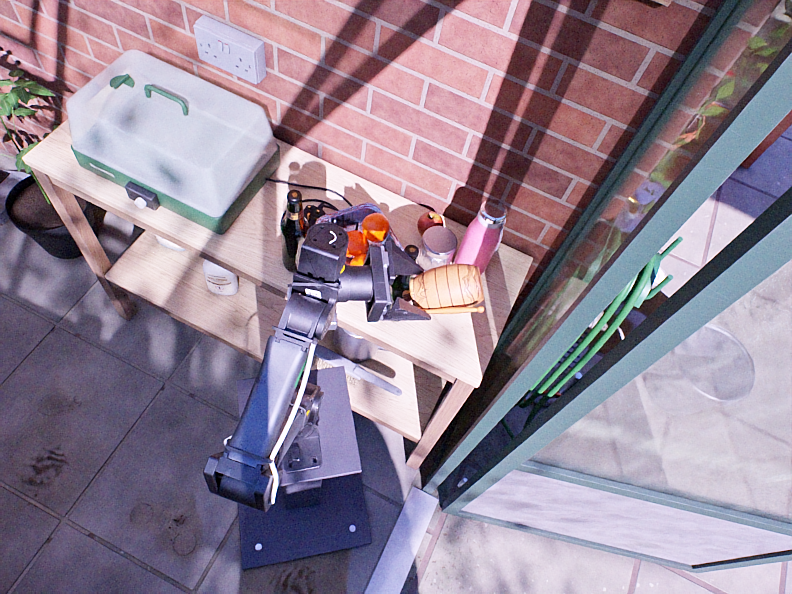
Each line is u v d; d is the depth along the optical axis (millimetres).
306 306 811
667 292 2341
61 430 1762
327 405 1212
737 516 1235
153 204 1253
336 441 1177
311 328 802
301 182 1378
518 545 1779
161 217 1277
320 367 1661
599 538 1708
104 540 1635
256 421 781
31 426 1756
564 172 1137
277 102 1344
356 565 1688
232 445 771
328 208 1351
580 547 1801
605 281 712
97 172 1294
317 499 1670
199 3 1213
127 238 2123
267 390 789
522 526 1753
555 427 1010
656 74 909
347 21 1086
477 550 1756
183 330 1976
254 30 1204
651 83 923
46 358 1865
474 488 1467
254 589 1623
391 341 1204
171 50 1366
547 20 918
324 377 1242
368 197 1383
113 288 1792
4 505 1642
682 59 874
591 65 944
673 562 1761
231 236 1277
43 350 1876
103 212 2164
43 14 1474
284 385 791
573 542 1774
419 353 1197
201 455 1781
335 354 1623
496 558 1752
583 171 1115
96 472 1717
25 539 1607
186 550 1648
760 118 478
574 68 961
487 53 1010
